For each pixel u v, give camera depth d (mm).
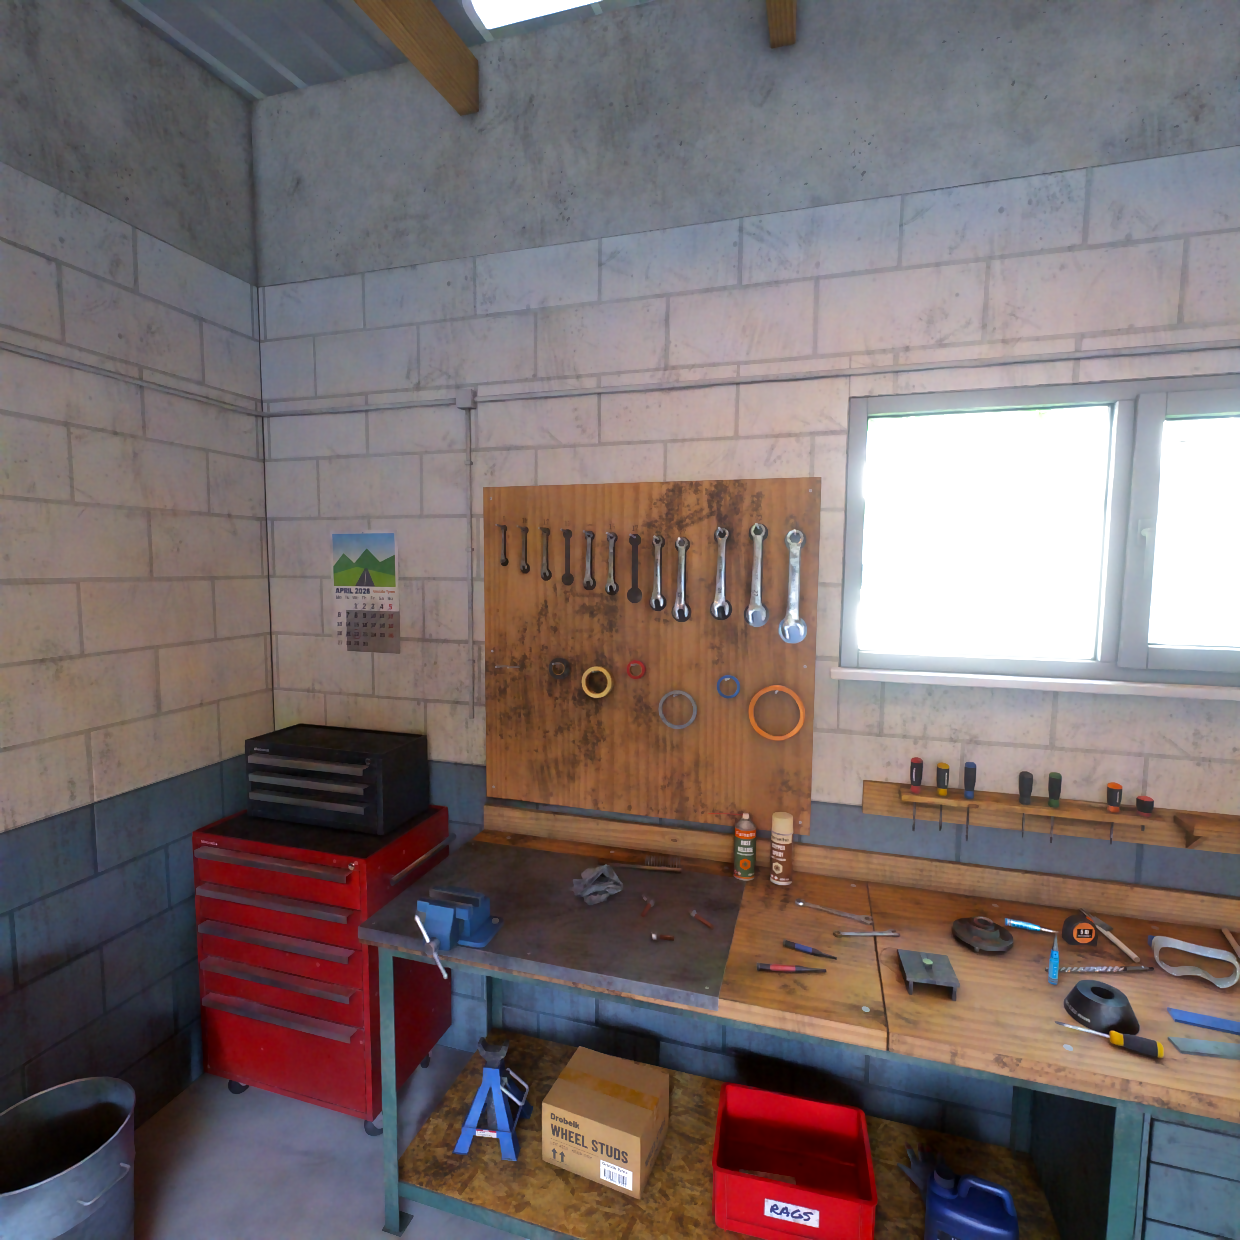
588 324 2153
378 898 2044
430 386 2340
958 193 1817
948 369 1858
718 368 2043
